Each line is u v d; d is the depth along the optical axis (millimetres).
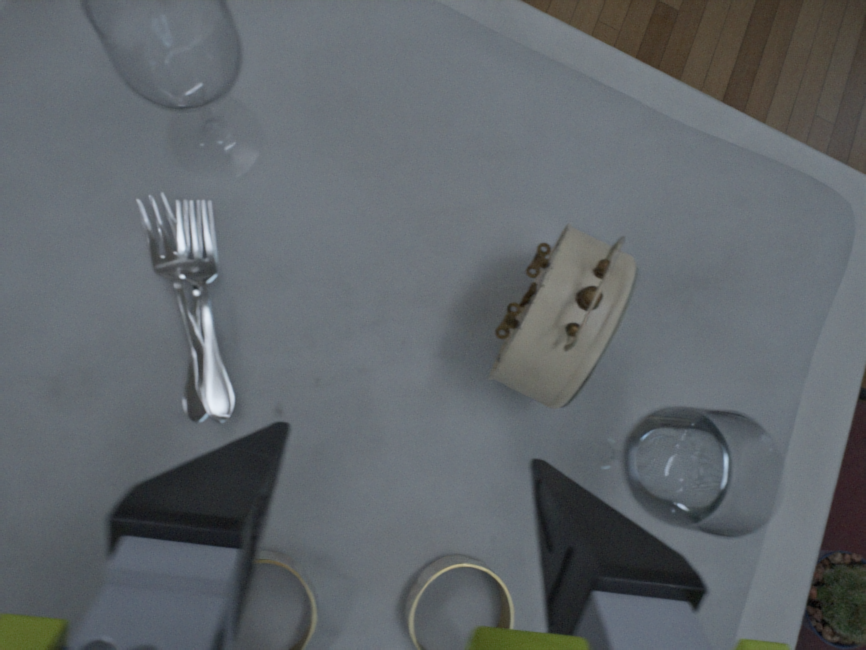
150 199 401
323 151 435
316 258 424
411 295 432
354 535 402
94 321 391
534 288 360
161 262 402
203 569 115
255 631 383
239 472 143
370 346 422
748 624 444
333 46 441
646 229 469
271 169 427
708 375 459
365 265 429
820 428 477
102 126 406
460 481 420
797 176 496
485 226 449
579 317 332
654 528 435
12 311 381
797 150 511
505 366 354
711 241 472
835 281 490
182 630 108
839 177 514
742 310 468
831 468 474
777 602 450
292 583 391
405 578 404
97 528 376
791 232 476
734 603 441
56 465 376
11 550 366
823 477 472
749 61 1415
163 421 391
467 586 411
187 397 395
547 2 1340
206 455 148
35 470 374
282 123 432
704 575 434
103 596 110
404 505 411
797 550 459
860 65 1472
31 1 409
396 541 407
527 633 111
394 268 433
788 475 466
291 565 376
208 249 407
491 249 447
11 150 391
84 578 371
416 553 408
